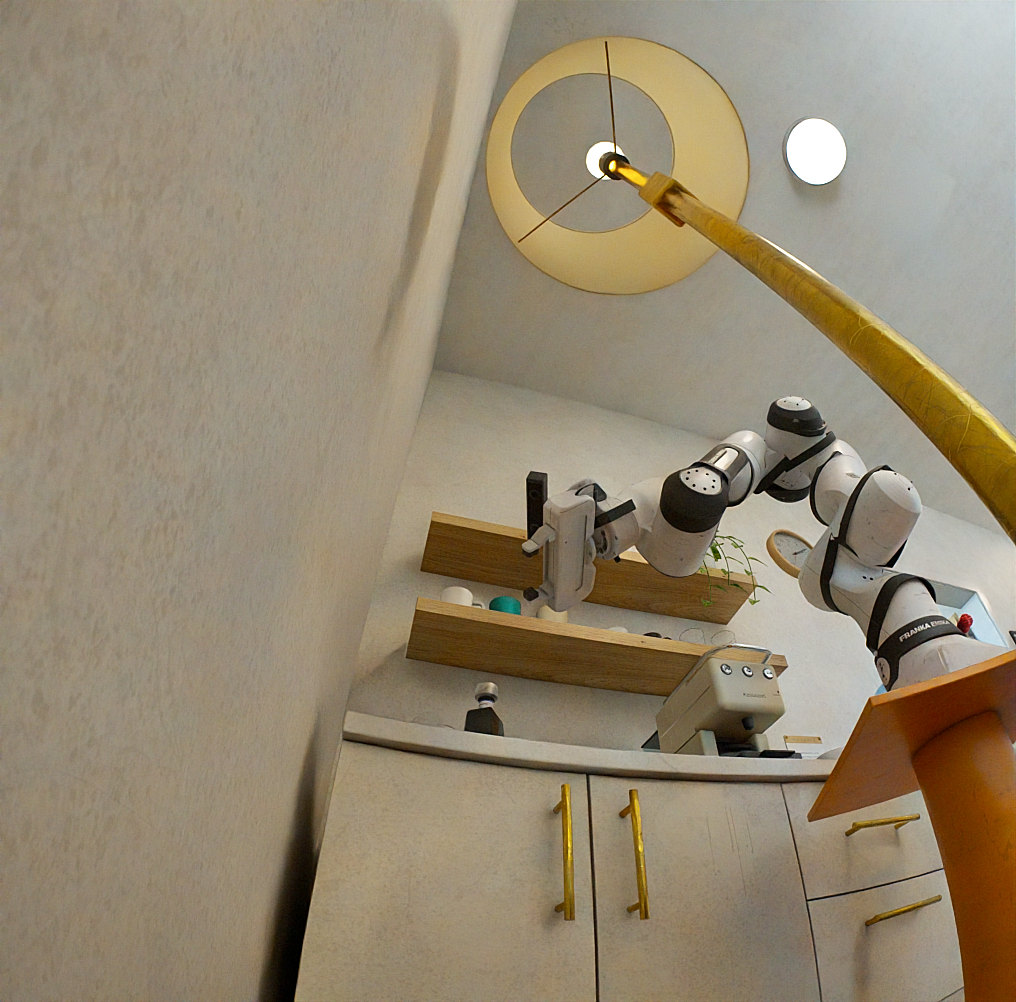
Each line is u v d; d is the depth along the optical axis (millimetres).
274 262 220
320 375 363
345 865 540
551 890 566
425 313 1231
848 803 585
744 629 1692
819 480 868
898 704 416
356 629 1131
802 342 2310
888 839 672
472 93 918
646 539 856
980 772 402
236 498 245
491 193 666
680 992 483
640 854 579
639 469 2269
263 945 450
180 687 207
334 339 379
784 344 2326
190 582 205
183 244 139
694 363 2430
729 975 502
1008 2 865
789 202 1906
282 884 554
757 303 2214
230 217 164
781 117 1681
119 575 146
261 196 183
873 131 1634
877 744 469
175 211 128
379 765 643
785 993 481
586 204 2005
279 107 168
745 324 2284
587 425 2443
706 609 1638
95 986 116
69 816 119
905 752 491
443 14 394
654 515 861
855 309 181
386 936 490
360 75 245
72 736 123
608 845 623
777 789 724
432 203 784
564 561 804
